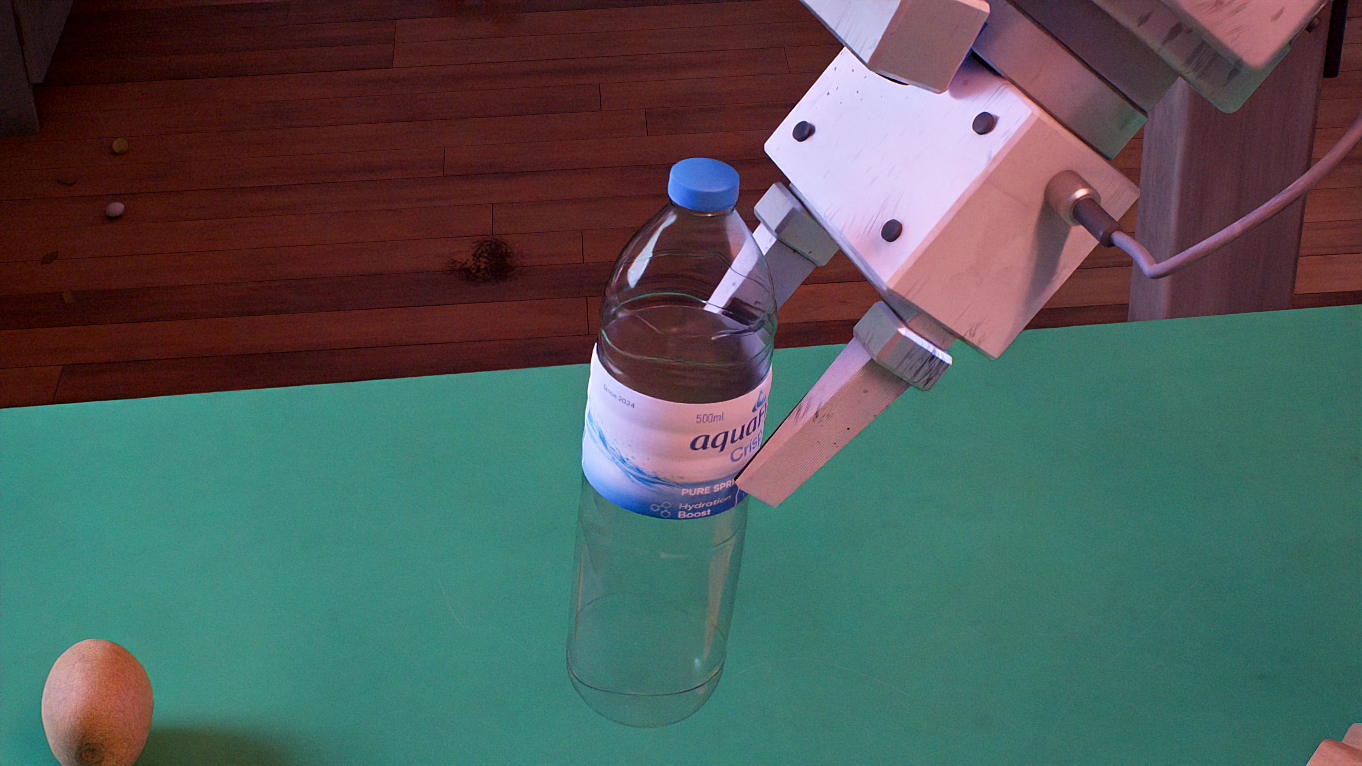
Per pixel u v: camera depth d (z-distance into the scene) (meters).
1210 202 1.687
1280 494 1.005
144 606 0.964
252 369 2.663
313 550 0.992
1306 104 1.648
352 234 2.914
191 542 1.000
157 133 3.158
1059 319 2.701
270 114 3.195
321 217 2.952
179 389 2.632
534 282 2.804
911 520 0.998
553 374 1.100
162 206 2.988
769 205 0.669
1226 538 0.981
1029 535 0.987
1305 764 0.866
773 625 0.942
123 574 0.982
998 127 0.596
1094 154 0.605
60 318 2.767
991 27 0.604
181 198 3.004
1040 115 0.590
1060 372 1.089
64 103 3.242
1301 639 0.925
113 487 1.035
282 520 1.011
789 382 1.089
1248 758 0.870
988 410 1.065
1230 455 1.030
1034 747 0.878
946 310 0.613
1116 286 2.758
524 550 0.988
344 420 1.073
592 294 2.777
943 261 0.604
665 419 0.624
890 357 0.613
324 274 2.834
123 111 3.216
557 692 0.912
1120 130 0.616
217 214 2.967
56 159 3.104
